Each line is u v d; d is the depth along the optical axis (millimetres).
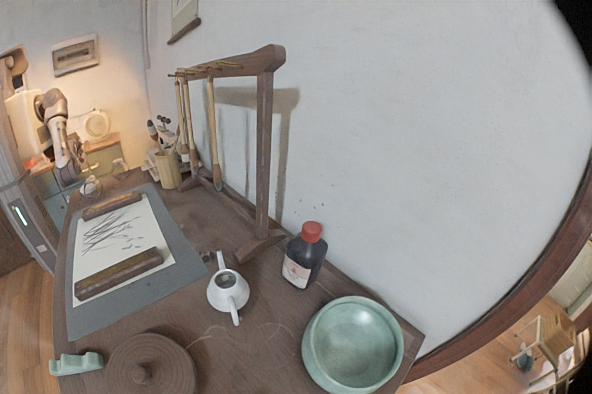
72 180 554
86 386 156
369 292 330
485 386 381
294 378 214
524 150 83
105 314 263
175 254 394
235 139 520
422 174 200
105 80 1027
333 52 225
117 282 309
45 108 449
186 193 597
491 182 127
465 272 174
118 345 227
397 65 169
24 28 367
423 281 233
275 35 284
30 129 412
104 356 206
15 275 916
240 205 547
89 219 462
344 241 346
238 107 456
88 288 272
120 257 373
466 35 86
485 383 396
